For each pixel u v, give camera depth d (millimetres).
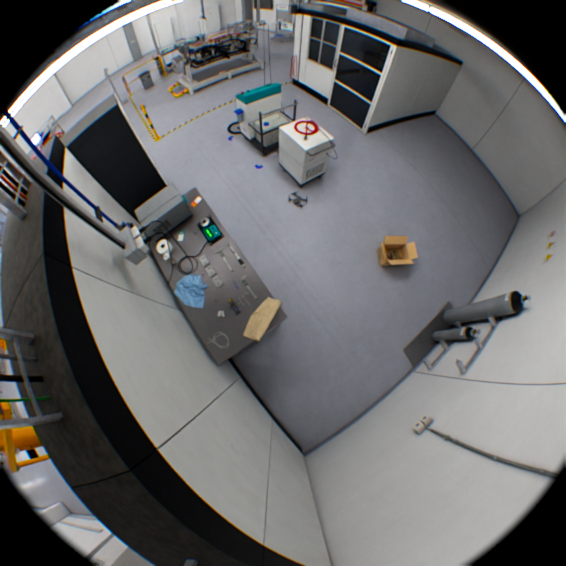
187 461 720
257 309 2015
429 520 608
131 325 1061
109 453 437
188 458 742
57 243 676
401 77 2254
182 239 2148
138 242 1207
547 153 1342
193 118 3624
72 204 673
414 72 2156
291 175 3162
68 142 951
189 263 2105
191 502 526
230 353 1961
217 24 4786
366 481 1429
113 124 1150
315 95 3724
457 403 1509
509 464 479
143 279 1620
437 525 515
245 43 3179
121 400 640
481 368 1600
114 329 880
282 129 2499
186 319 2119
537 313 1250
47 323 504
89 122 982
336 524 1073
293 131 2494
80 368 529
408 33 1207
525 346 1180
